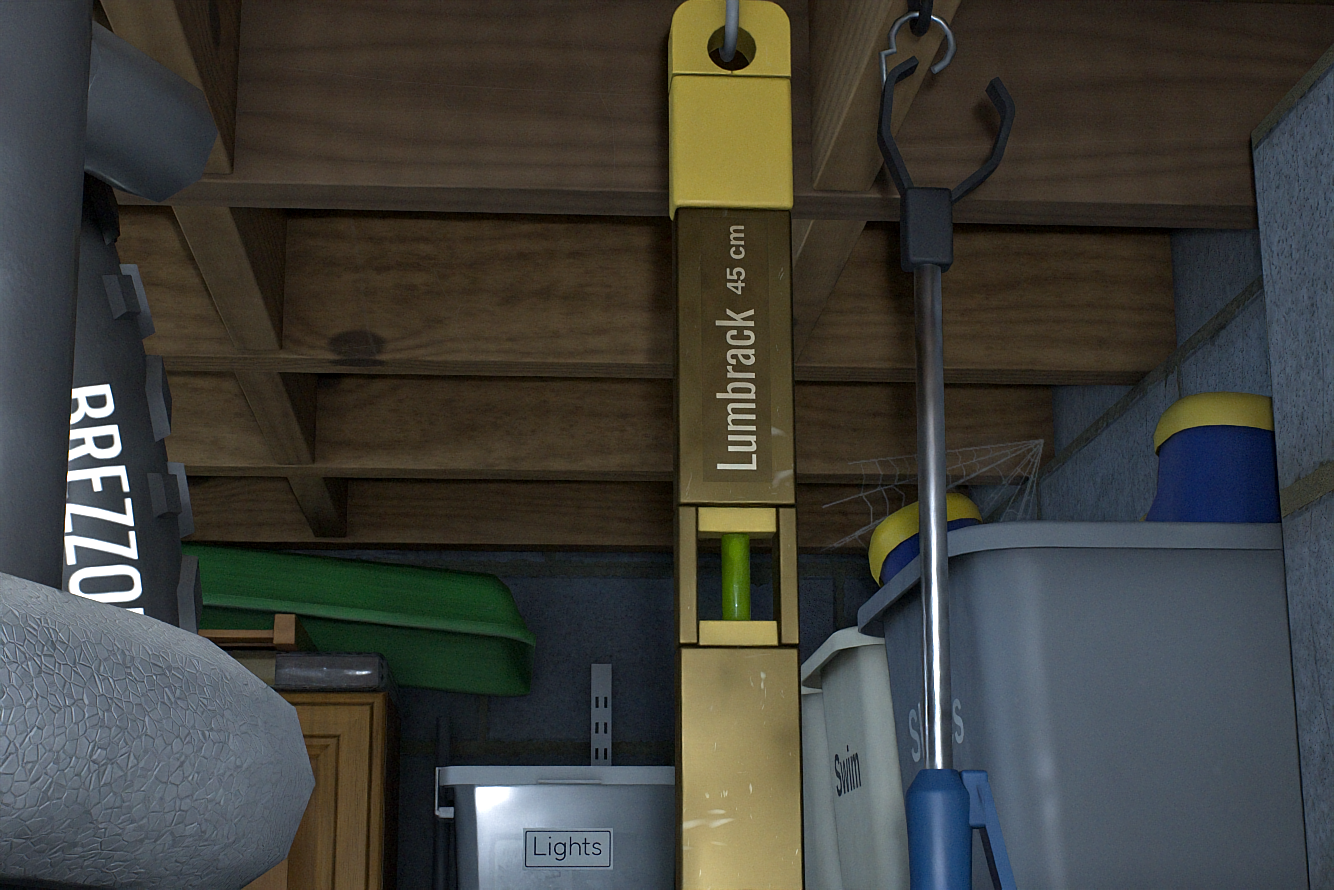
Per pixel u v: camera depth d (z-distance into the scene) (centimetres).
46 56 26.8
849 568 262.5
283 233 168.1
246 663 220.6
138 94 29.2
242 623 250.8
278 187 130.4
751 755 84.7
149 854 16.0
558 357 170.0
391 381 209.5
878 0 108.9
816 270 147.8
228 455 206.4
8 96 26.4
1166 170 134.7
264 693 17.3
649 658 257.5
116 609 16.3
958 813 84.8
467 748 253.1
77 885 16.0
